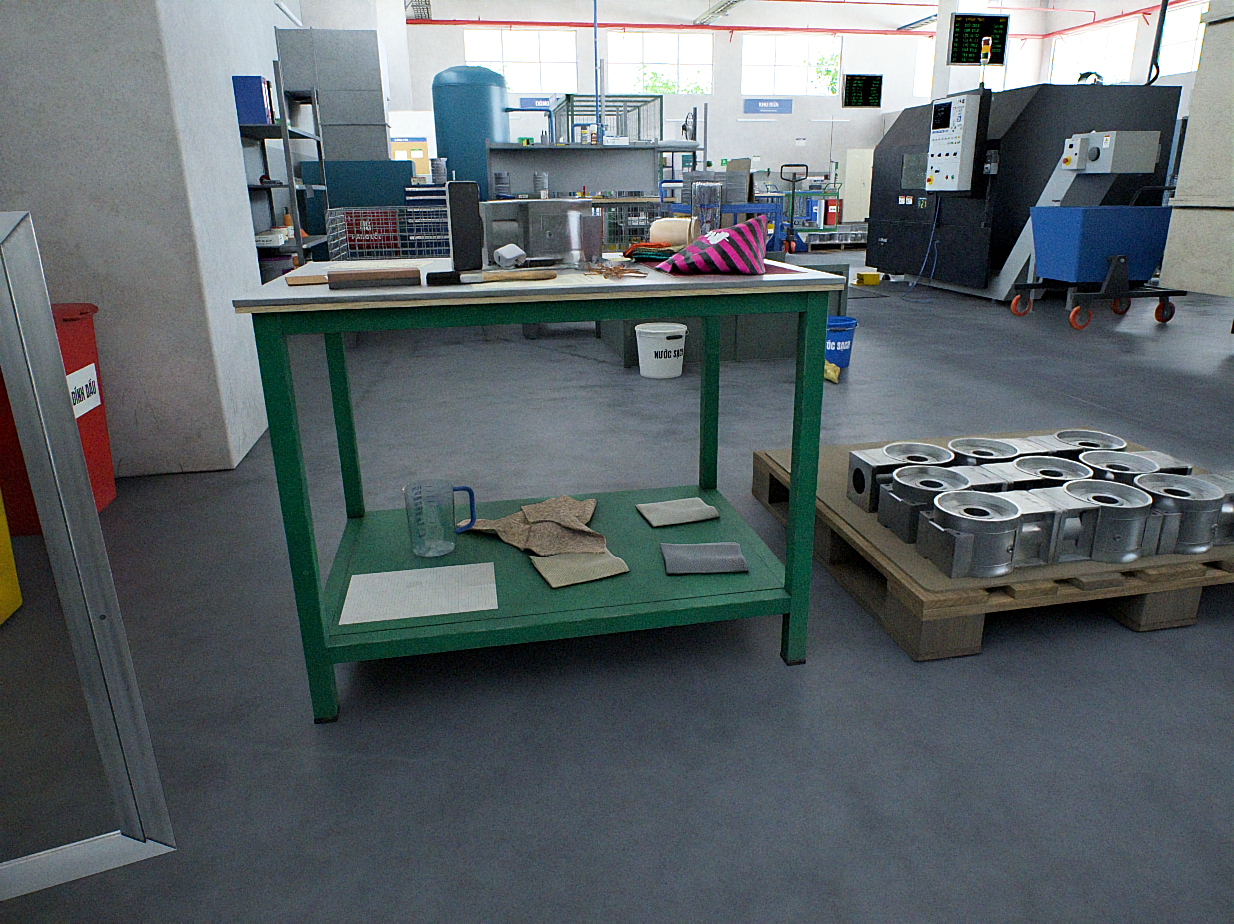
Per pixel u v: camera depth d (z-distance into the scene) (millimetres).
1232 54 4510
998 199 6323
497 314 1328
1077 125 6262
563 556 1777
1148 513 1730
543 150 8153
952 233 6898
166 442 2800
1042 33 23805
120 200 2551
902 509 1850
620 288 1332
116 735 914
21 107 2425
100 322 2646
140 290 2640
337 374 1909
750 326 4506
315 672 1457
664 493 2150
